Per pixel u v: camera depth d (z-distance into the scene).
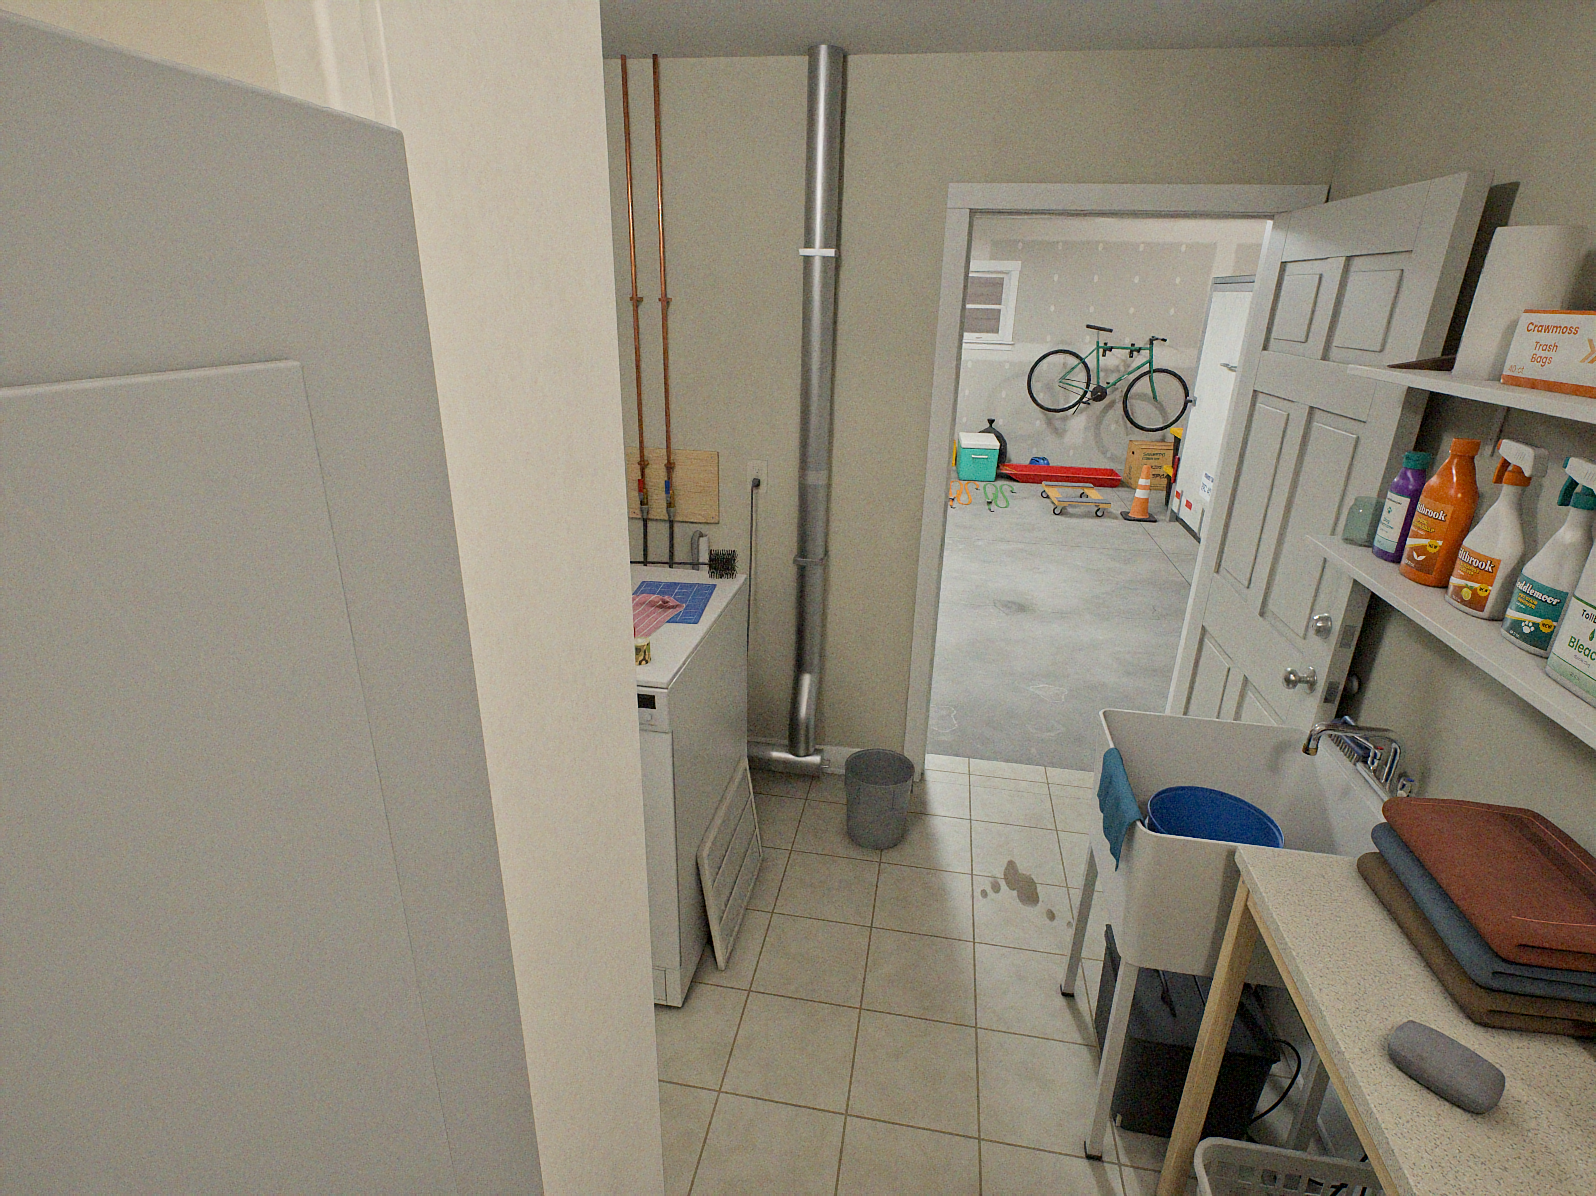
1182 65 2.264
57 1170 0.077
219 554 0.089
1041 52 2.310
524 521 0.323
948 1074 1.998
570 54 0.328
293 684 0.101
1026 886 2.640
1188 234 8.259
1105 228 8.368
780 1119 1.879
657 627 2.065
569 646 0.373
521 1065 0.176
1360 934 1.231
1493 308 1.298
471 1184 0.159
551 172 0.321
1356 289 1.873
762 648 3.126
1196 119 2.301
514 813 0.335
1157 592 5.328
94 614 0.076
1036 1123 1.885
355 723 0.112
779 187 2.550
